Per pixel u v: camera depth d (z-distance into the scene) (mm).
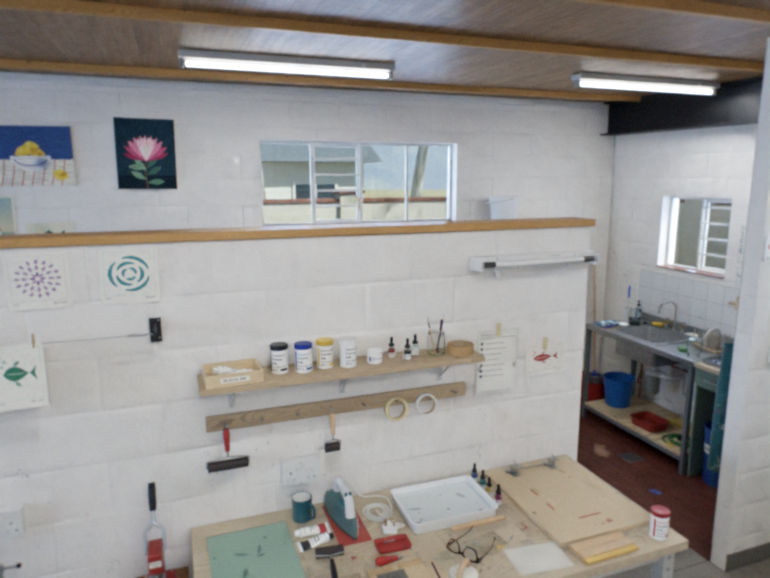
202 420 2264
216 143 4465
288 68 3442
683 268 5158
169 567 2321
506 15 2525
